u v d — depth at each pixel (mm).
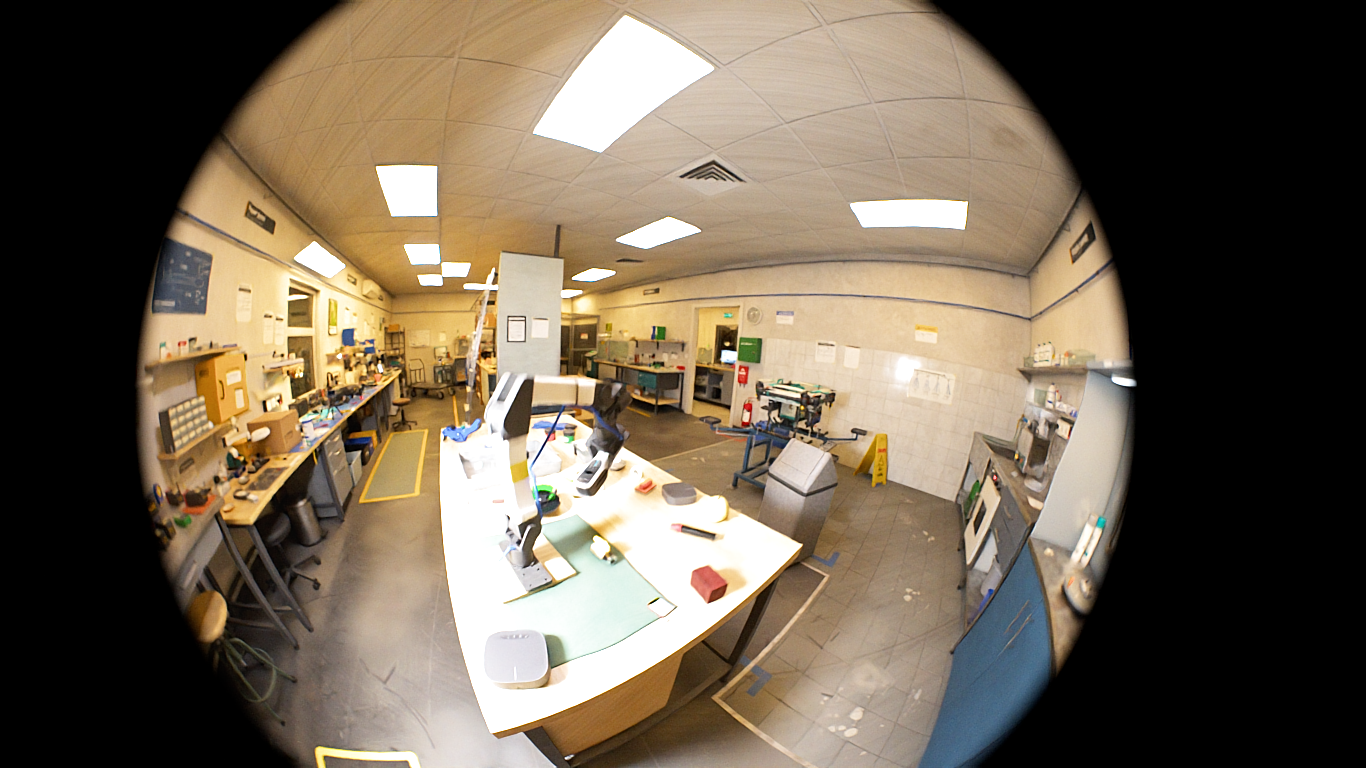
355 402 2412
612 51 718
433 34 339
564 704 312
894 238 2107
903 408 2687
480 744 510
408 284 5700
